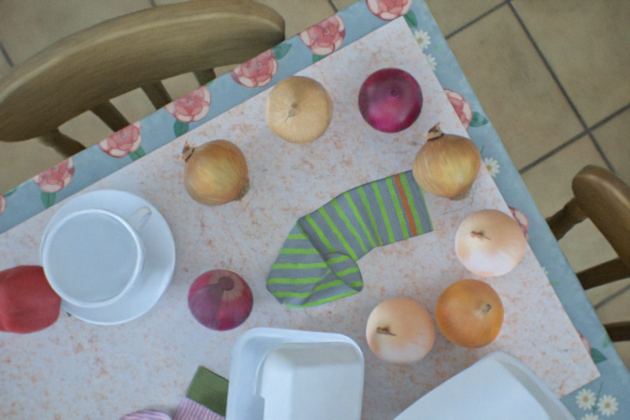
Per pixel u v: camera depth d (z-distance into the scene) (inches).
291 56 35.49
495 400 30.46
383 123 33.28
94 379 34.96
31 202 35.28
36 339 35.01
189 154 33.11
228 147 32.75
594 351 35.12
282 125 32.37
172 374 34.97
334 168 35.25
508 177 35.34
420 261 35.13
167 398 34.94
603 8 65.75
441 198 35.22
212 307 32.36
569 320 35.07
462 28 65.77
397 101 32.76
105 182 35.22
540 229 35.27
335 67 35.38
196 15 33.93
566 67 65.60
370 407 34.94
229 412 33.42
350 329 35.04
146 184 35.22
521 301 35.09
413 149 35.28
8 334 35.02
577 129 65.46
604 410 35.04
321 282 34.73
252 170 35.24
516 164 65.37
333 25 35.53
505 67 65.61
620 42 65.67
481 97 65.53
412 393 34.96
